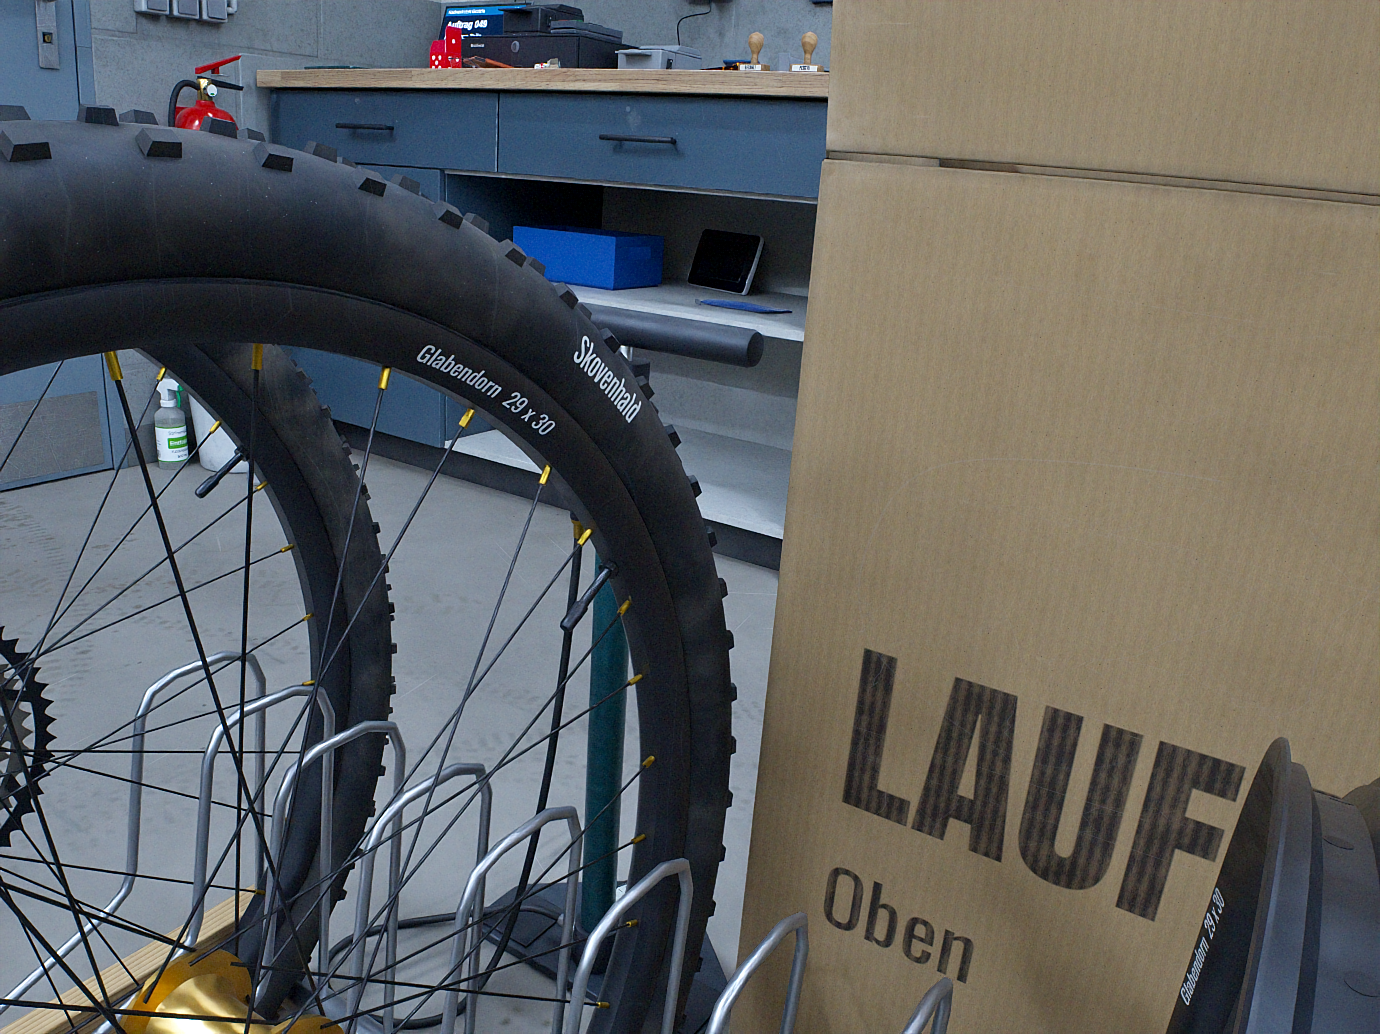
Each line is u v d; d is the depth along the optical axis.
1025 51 0.526
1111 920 0.625
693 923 0.686
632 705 1.560
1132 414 0.548
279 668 1.584
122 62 2.227
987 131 0.552
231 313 0.339
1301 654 0.530
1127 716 0.589
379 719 0.852
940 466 0.615
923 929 0.702
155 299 0.314
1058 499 0.581
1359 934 0.186
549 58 2.293
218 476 0.726
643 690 0.633
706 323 0.779
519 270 0.436
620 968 0.668
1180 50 0.487
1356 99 0.455
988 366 0.585
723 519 2.118
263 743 0.816
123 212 0.290
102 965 0.979
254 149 0.330
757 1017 0.806
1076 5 0.505
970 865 0.670
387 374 0.414
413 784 1.320
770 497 2.254
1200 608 0.552
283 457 0.752
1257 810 0.368
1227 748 0.562
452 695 1.547
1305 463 0.508
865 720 0.687
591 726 0.931
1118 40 0.501
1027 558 0.599
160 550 1.997
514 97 2.121
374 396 2.576
